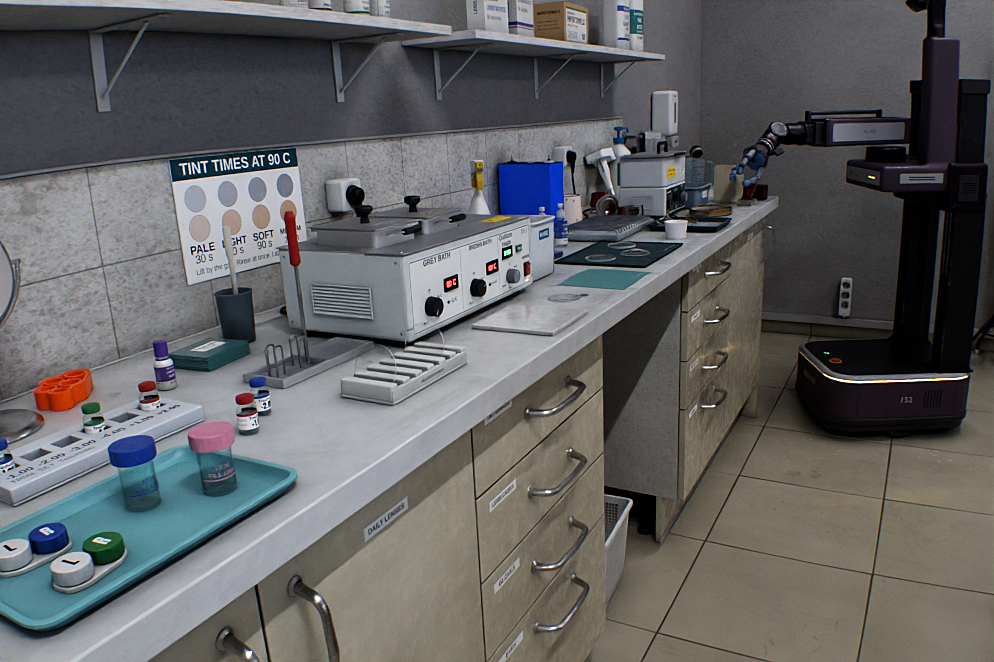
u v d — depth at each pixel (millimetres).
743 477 2607
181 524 686
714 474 2637
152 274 1241
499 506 1152
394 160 1775
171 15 1055
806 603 1929
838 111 2657
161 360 1044
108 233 1163
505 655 1219
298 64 1496
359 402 973
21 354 1056
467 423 962
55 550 632
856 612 1876
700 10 3928
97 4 905
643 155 2386
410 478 933
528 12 1967
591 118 2800
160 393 1044
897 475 2552
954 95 2483
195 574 614
